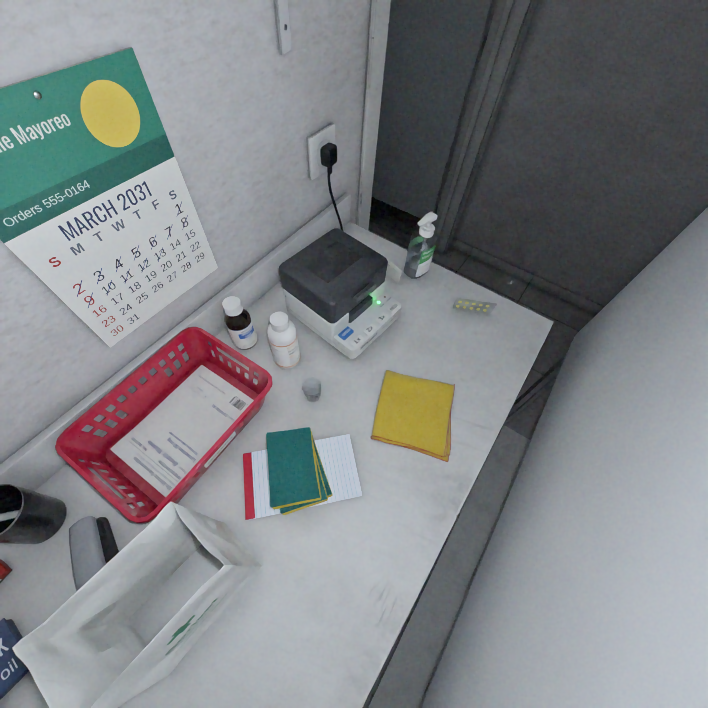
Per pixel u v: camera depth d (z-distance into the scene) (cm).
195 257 59.1
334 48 61.1
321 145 69.9
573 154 154.2
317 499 50.7
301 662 45.5
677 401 37.1
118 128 40.2
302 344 72.5
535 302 202.7
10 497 49.9
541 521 50.1
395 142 184.8
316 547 52.7
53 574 49.6
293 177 69.7
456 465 60.2
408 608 49.1
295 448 53.1
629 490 36.1
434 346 73.5
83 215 41.9
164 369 62.9
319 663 45.6
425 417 64.3
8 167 34.2
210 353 66.9
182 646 42.2
